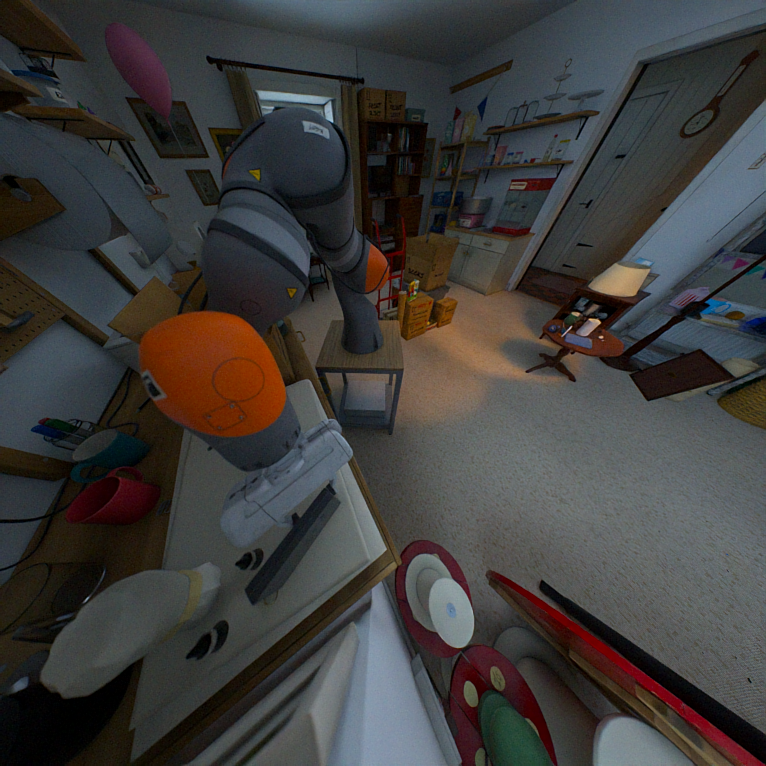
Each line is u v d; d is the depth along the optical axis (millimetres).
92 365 668
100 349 718
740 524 1001
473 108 2616
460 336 2257
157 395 174
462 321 2487
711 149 2080
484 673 578
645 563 915
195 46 1734
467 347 2108
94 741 247
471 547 976
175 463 494
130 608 192
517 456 1281
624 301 1513
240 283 236
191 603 249
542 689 620
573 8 1730
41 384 522
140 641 191
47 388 531
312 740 101
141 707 236
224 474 425
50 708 209
